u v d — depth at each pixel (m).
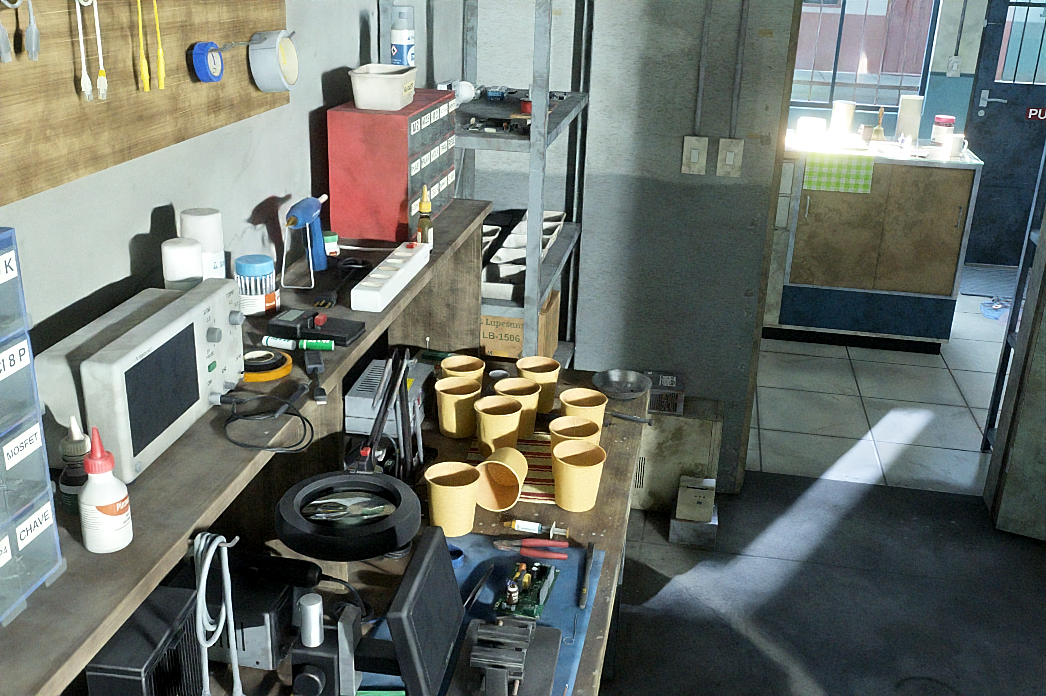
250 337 1.584
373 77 2.025
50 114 1.259
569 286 3.550
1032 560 3.419
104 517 1.011
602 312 3.615
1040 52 6.178
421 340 2.580
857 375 4.854
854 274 5.029
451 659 1.519
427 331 2.569
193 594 1.328
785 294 5.120
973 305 5.880
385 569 1.731
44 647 0.892
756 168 3.354
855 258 5.002
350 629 1.176
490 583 1.700
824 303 5.101
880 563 3.371
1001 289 6.162
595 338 3.653
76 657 0.888
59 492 1.135
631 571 3.279
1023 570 3.361
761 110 3.290
